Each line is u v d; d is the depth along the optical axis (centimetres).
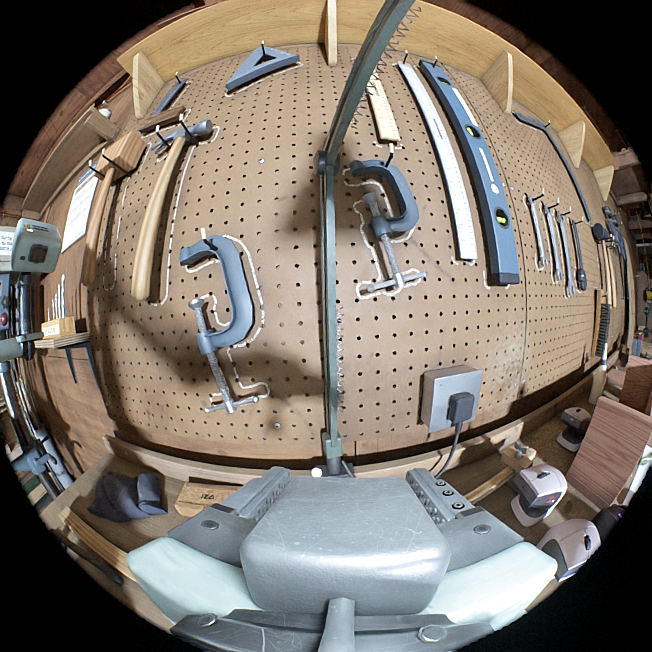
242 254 29.4
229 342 24.8
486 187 24.3
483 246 28.6
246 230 26.8
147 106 19.6
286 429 29.9
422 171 26.9
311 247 27.5
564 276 30.3
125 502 13.8
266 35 15.2
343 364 29.3
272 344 28.5
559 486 9.6
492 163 23.8
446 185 27.3
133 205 24.6
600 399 11.2
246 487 6.7
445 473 28.1
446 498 5.4
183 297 27.7
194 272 26.9
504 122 25.5
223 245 24.1
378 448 33.7
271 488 7.1
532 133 25.8
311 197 26.8
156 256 26.2
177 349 28.4
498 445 29.0
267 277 27.6
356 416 30.2
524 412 35.5
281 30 14.3
